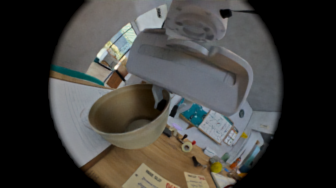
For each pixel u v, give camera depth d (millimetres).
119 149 104
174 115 112
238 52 996
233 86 62
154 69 97
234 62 50
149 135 74
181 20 60
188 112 1543
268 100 704
